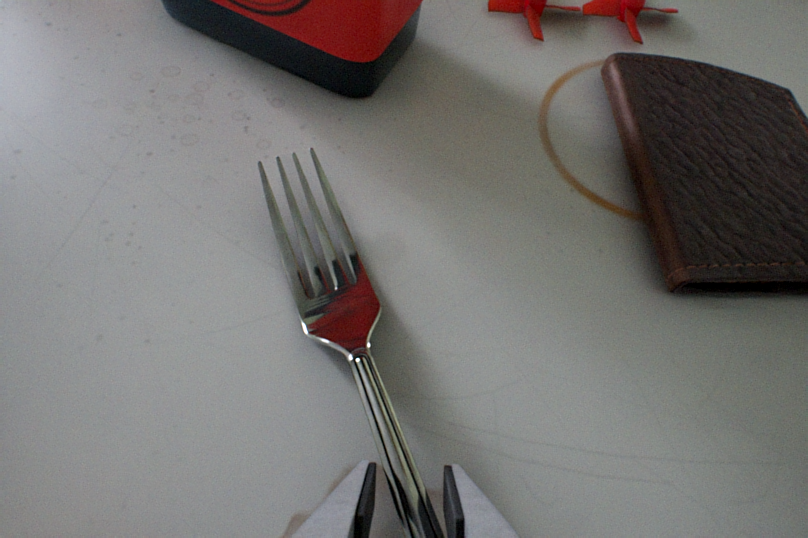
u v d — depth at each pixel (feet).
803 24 0.763
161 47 0.676
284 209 0.563
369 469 0.399
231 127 0.617
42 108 0.612
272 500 0.421
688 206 0.545
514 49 0.717
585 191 0.597
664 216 0.541
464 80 0.682
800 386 0.496
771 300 0.540
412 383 0.474
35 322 0.486
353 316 0.483
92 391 0.457
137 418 0.448
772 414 0.482
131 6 0.709
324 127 0.626
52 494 0.419
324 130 0.624
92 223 0.541
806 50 0.736
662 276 0.547
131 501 0.418
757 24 0.762
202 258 0.527
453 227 0.564
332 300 0.499
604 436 0.461
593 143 0.637
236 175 0.582
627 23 0.723
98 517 0.412
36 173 0.567
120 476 0.426
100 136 0.598
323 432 0.449
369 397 0.417
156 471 0.428
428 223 0.565
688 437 0.466
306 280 0.521
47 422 0.444
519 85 0.682
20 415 0.446
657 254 0.547
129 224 0.542
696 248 0.520
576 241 0.563
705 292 0.528
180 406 0.454
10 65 0.641
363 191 0.581
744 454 0.462
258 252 0.534
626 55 0.661
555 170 0.613
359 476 0.379
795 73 0.713
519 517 0.425
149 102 0.628
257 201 0.566
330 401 0.462
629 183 0.608
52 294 0.500
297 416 0.454
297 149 0.607
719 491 0.446
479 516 0.313
